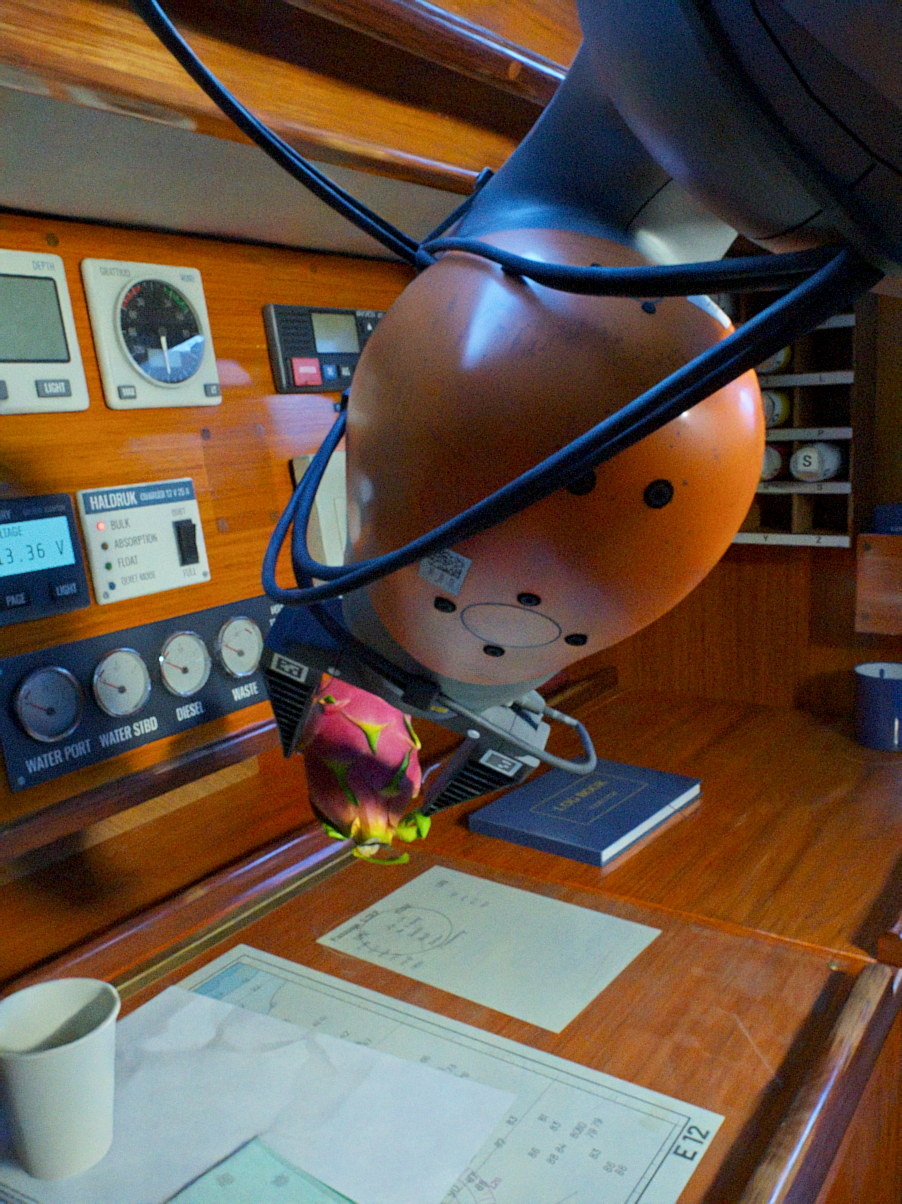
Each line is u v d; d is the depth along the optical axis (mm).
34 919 919
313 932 871
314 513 885
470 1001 760
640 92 190
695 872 944
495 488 265
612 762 1188
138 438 770
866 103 160
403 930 866
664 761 1231
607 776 1146
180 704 785
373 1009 755
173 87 478
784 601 1392
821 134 166
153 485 771
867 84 158
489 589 295
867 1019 678
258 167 617
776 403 1204
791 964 787
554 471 195
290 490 897
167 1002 774
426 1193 574
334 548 896
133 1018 755
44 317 697
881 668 1277
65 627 712
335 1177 589
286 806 1151
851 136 164
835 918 851
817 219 181
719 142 180
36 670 685
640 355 259
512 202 341
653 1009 738
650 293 227
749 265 197
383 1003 762
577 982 777
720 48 166
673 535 272
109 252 757
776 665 1415
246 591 850
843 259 176
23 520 681
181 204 714
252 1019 746
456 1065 687
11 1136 637
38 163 581
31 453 698
